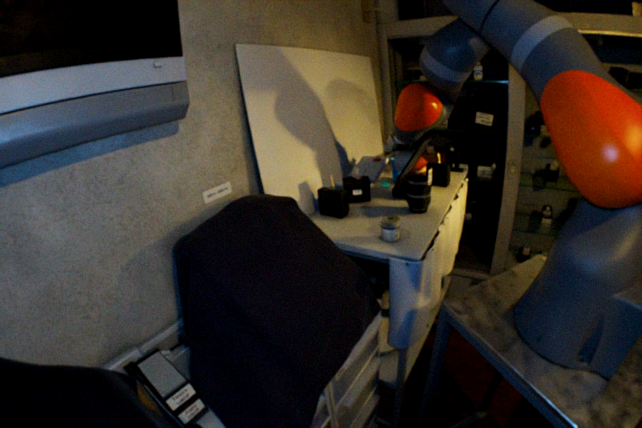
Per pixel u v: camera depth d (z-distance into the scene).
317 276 0.631
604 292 0.330
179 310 0.635
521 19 0.378
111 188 0.479
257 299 0.525
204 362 0.484
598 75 0.286
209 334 0.498
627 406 0.261
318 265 0.653
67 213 0.409
